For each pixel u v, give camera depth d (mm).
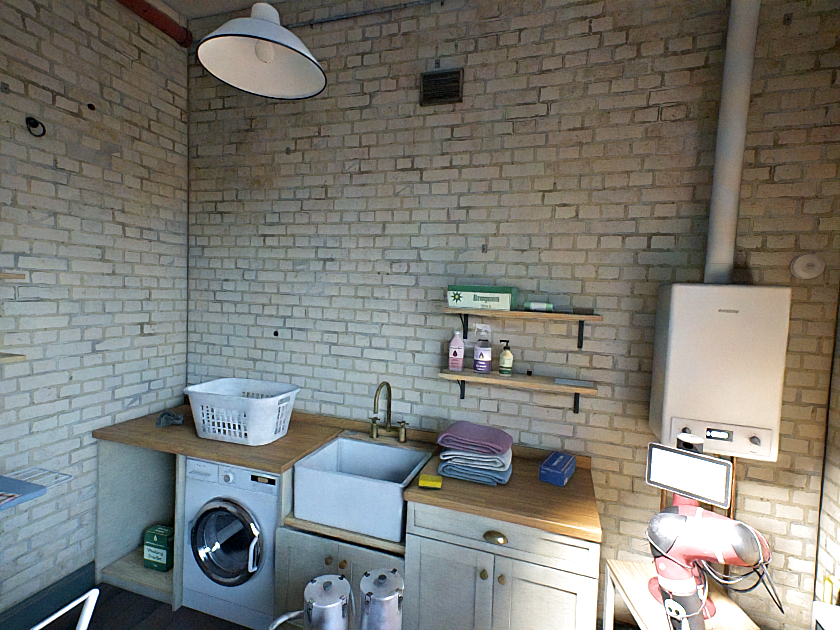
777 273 1900
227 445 2269
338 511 2007
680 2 1980
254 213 2771
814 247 1856
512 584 1718
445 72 2302
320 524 2043
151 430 2457
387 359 2516
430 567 1827
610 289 2112
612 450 2142
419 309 2438
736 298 1705
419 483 1871
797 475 1909
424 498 1802
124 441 2348
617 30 2064
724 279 1803
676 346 1776
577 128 2134
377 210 2497
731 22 1790
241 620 2213
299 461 2130
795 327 1889
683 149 1995
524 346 2257
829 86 1826
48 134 2163
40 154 2135
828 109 1829
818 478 1887
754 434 1698
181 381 2970
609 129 2088
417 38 2378
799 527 1917
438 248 2388
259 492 2150
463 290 2136
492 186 2279
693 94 1974
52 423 2246
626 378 2109
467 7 2286
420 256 2423
